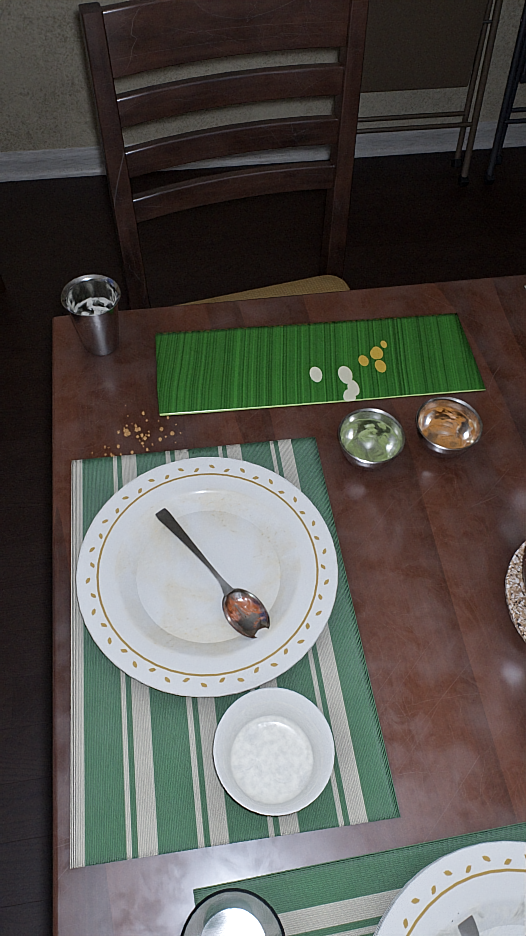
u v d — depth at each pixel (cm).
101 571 73.5
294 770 65.1
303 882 60.6
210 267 213.4
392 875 61.1
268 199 232.0
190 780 64.7
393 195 235.1
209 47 110.2
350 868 61.3
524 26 206.9
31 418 180.6
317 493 81.9
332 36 113.5
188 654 69.2
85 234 219.8
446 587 76.1
